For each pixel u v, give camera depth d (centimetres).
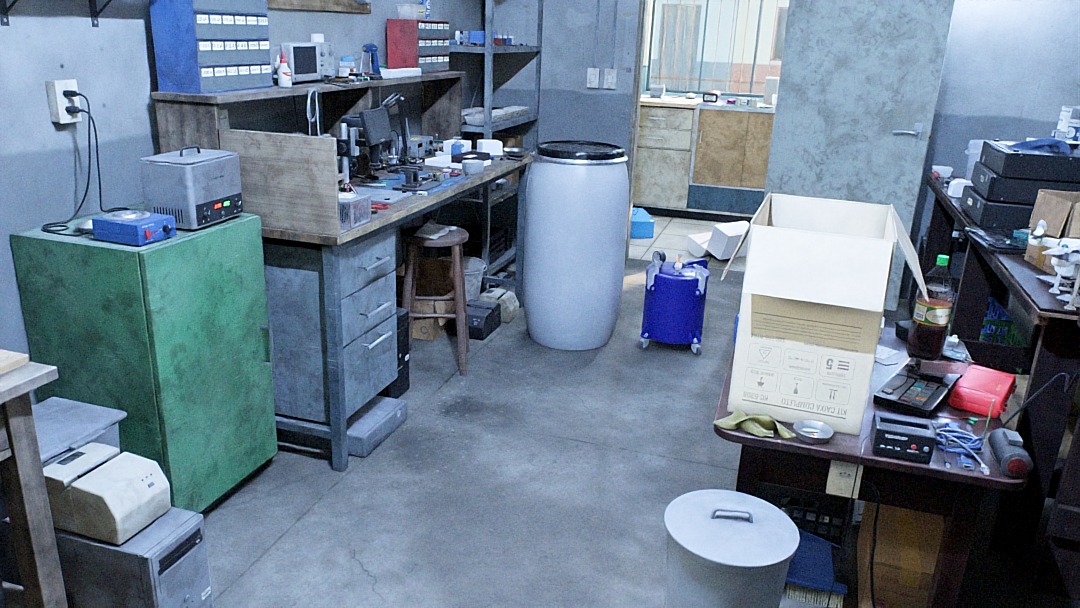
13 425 162.9
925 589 215.8
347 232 259.6
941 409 220.8
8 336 228.9
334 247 258.6
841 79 458.8
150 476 188.3
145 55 262.4
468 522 258.3
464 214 538.5
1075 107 422.1
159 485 189.4
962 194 347.0
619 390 357.0
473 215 554.1
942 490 199.6
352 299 278.1
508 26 523.2
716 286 509.3
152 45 264.6
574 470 291.0
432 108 440.9
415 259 373.0
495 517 261.4
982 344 346.6
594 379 367.3
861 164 463.9
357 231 265.0
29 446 167.2
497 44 466.6
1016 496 246.5
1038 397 236.2
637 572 237.4
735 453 307.0
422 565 237.0
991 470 190.2
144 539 183.3
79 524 182.2
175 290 224.4
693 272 394.1
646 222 617.4
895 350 260.6
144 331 219.2
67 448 206.8
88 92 243.5
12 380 159.4
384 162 390.9
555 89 525.9
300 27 339.4
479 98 536.3
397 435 310.9
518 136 518.3
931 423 195.6
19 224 227.5
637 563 241.5
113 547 180.3
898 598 219.2
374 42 398.3
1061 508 224.5
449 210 513.9
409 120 444.9
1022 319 413.6
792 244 194.8
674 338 396.5
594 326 394.2
